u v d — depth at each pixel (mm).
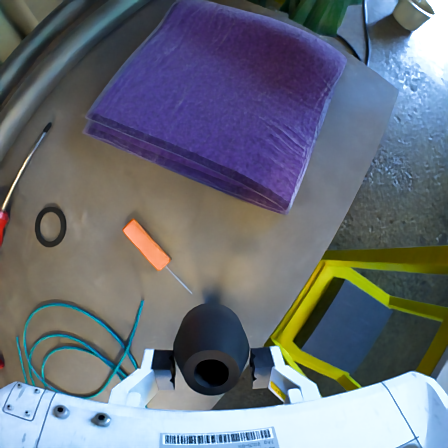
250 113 229
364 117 248
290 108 233
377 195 1123
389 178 1133
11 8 191
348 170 242
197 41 236
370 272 1092
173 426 81
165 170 236
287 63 229
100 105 227
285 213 232
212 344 117
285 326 914
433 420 63
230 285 229
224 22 228
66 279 224
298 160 230
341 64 228
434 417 64
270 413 88
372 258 607
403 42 1237
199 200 235
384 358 1057
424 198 1133
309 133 234
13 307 219
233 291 229
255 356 131
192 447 72
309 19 353
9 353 212
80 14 246
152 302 226
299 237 235
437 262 366
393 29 1246
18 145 234
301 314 918
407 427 66
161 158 227
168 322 225
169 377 123
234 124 226
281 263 232
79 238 228
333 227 237
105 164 235
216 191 236
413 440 59
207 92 232
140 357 221
